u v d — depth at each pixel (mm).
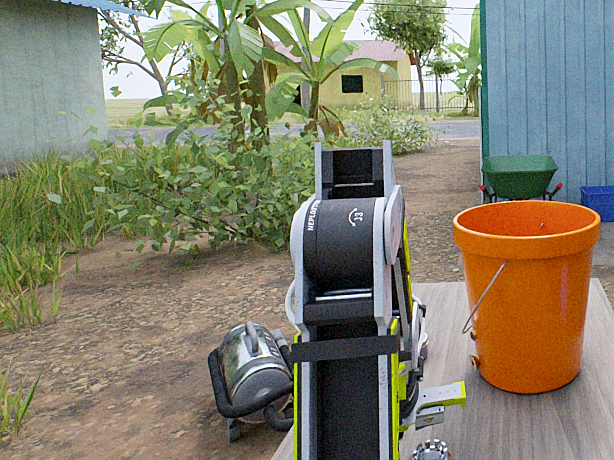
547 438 749
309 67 7144
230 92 6483
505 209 1039
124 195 3765
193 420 1924
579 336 885
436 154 9415
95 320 2795
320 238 357
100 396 2090
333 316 353
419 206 5316
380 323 367
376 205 376
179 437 1831
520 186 3972
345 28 6757
